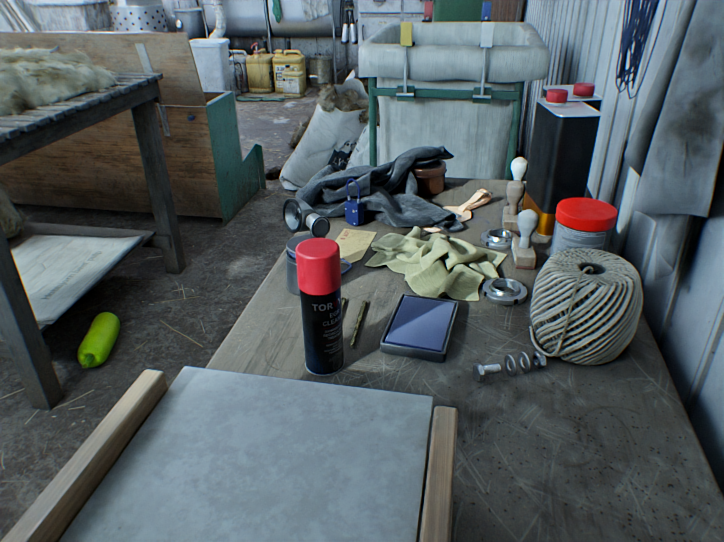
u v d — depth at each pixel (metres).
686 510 0.449
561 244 0.748
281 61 5.266
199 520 0.356
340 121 2.780
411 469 0.388
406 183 1.013
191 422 0.431
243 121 4.552
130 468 0.393
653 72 0.841
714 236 0.594
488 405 0.556
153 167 2.153
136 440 0.416
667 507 0.451
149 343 1.961
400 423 0.426
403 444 0.408
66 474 0.367
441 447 0.384
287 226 0.721
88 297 2.232
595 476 0.479
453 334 0.660
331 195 0.945
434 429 0.399
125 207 2.848
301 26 5.364
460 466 0.491
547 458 0.497
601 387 0.576
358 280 0.772
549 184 0.841
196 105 2.488
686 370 0.637
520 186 0.872
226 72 5.074
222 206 2.747
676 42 0.571
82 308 2.163
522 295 0.718
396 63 1.377
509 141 1.437
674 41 0.573
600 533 0.432
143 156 2.138
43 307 1.793
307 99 5.203
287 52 5.323
